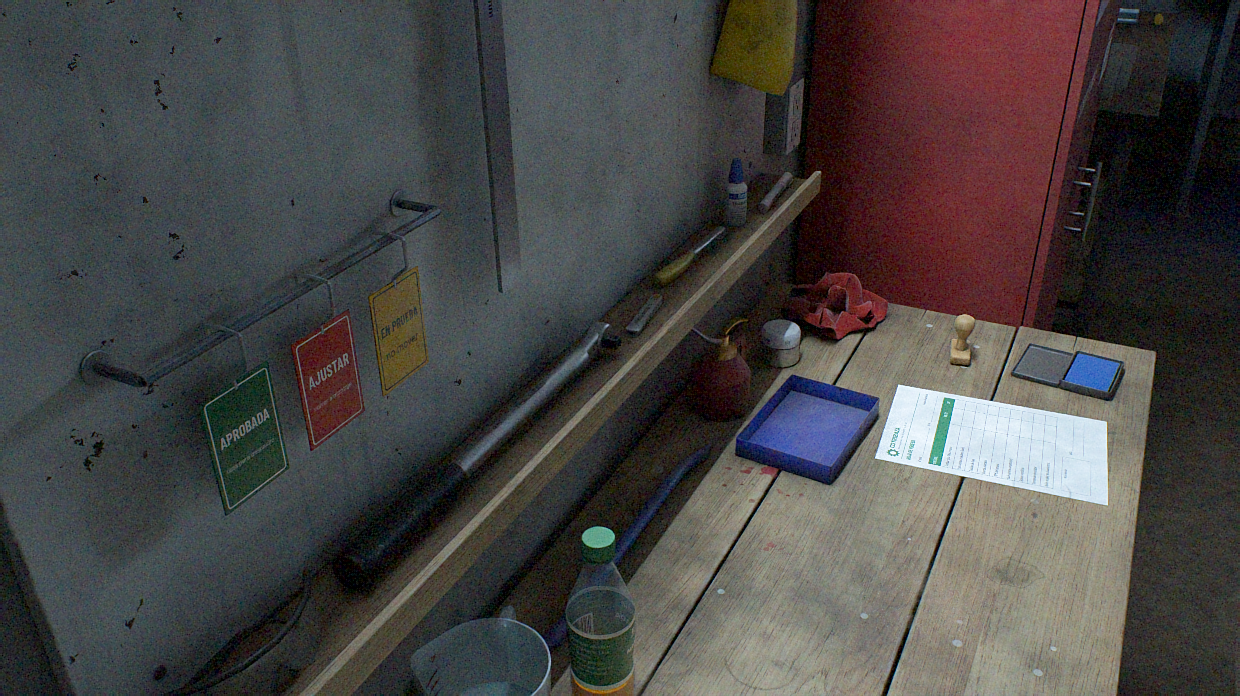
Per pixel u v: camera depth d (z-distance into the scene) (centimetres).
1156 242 421.5
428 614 110.8
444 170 91.3
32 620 66.6
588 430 106.1
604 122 116.7
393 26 81.2
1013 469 141.1
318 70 74.9
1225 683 220.7
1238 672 223.3
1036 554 126.0
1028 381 161.1
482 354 103.6
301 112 74.3
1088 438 147.1
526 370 112.5
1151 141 519.5
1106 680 108.6
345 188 80.2
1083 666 110.3
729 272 135.5
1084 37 164.5
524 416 103.5
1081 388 157.0
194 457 72.1
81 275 61.1
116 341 64.2
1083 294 324.7
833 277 179.6
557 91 105.9
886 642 113.9
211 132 67.4
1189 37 492.2
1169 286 386.3
